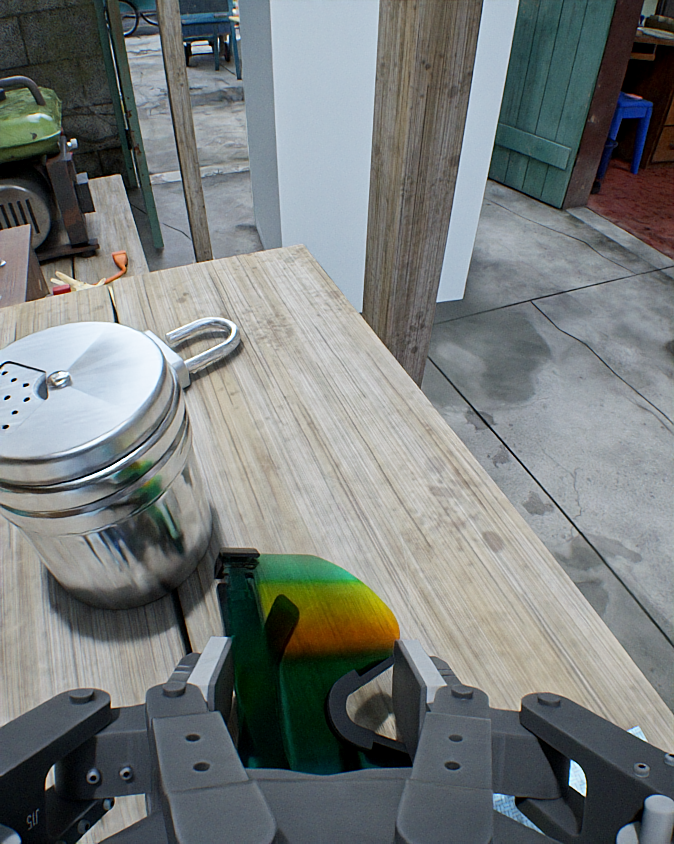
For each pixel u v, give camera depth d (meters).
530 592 0.201
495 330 1.735
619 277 2.036
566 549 1.139
